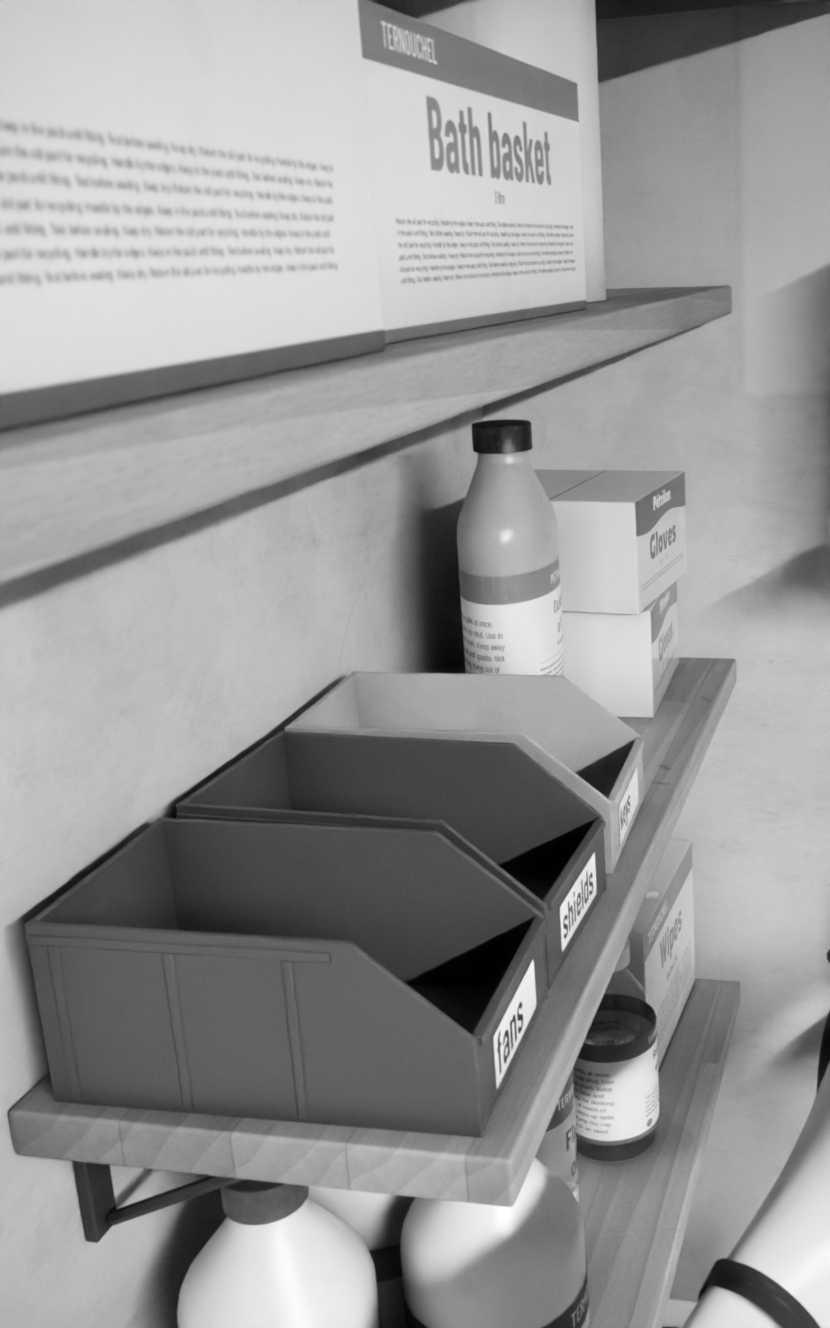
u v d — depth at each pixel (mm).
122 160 264
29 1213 542
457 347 412
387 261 430
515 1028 540
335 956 488
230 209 307
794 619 1079
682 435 1056
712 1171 1235
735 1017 1122
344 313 372
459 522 820
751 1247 473
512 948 586
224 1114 516
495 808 690
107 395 260
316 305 354
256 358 321
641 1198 890
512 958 588
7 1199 528
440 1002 583
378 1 694
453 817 697
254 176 318
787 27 962
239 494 280
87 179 253
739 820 1135
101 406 259
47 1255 554
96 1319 589
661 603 969
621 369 1051
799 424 1036
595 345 582
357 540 844
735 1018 1122
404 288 443
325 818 601
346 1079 502
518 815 689
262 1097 511
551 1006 585
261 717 725
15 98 232
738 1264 466
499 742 682
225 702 687
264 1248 573
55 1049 522
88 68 252
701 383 1042
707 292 885
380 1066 498
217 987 501
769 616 1082
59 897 530
